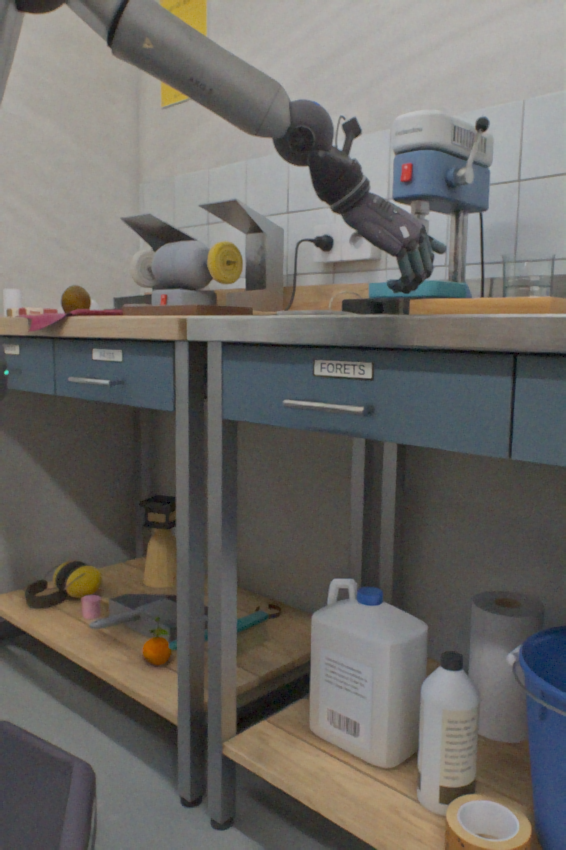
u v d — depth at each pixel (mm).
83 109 2029
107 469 2208
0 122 1863
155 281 1889
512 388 810
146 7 785
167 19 793
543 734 939
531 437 796
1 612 1796
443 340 828
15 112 1889
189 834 1246
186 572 1255
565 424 769
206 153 1970
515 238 1383
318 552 1813
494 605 1262
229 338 1078
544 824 969
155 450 2253
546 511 1391
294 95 1736
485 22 1389
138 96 2155
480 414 837
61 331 1413
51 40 1941
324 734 1234
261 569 1964
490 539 1479
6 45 783
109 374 1363
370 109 1589
